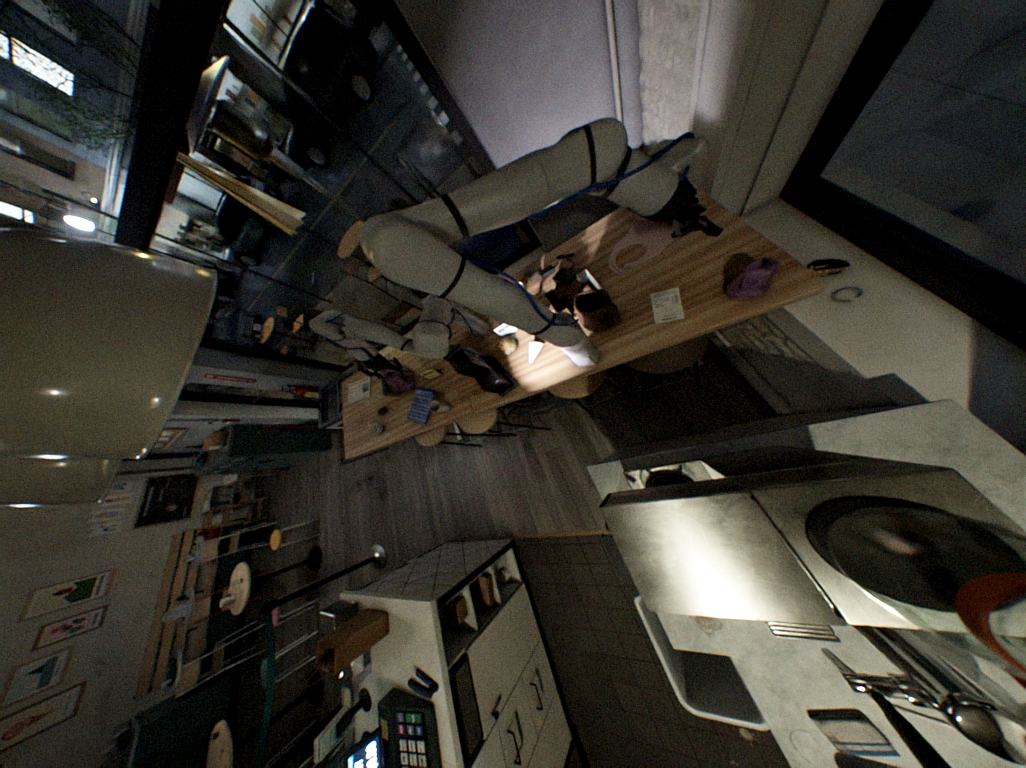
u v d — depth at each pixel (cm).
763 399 137.4
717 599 35.2
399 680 116.6
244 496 492.0
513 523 198.8
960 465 53.1
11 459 61.7
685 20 62.2
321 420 231.3
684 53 67.4
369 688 125.0
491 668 125.6
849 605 29.6
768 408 135.6
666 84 78.0
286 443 338.0
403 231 26.5
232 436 298.2
